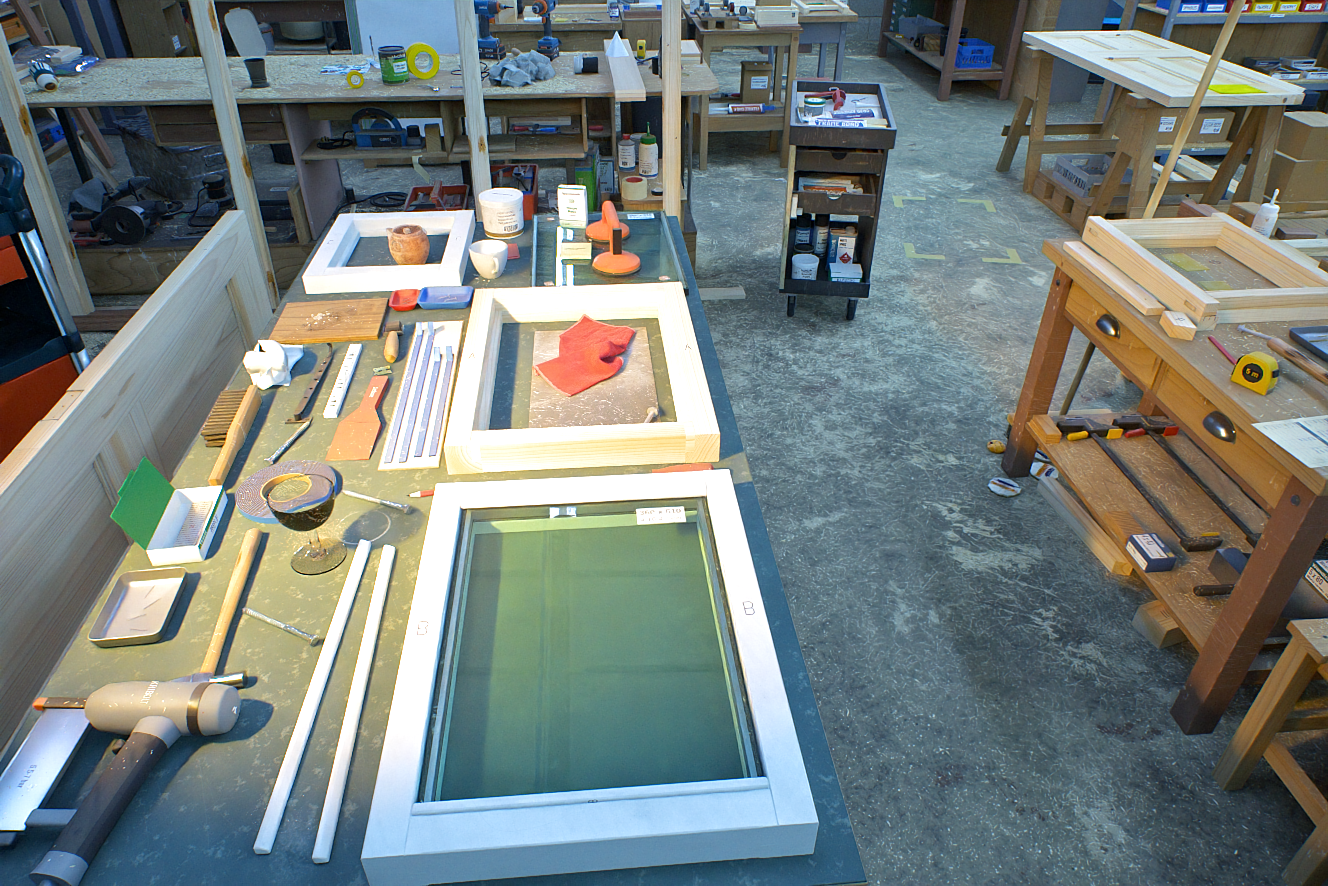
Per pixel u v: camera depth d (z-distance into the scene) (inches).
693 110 161.46
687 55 154.55
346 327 73.02
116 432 67.28
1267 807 75.25
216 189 164.49
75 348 98.06
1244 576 72.71
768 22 201.00
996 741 80.65
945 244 178.16
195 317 81.66
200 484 56.30
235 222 92.03
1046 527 105.55
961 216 191.21
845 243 148.40
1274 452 67.01
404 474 57.23
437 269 79.81
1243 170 217.86
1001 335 145.91
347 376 66.72
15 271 91.36
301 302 77.01
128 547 69.19
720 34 200.04
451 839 34.10
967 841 72.64
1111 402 128.80
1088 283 90.88
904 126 249.82
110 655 44.60
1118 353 89.98
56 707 40.20
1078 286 96.74
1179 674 87.13
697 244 177.84
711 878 35.17
